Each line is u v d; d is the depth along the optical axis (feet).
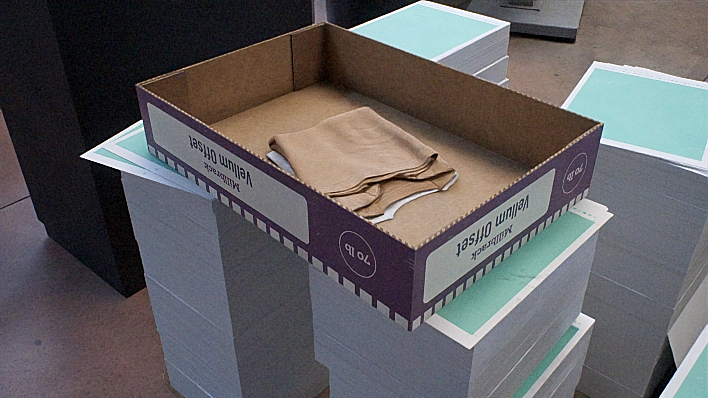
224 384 3.646
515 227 2.453
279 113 3.452
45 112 4.660
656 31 9.887
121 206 4.854
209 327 3.426
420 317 2.204
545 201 2.553
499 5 10.202
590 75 3.940
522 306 2.418
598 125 2.641
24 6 4.138
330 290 2.604
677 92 3.742
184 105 3.180
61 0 3.970
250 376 3.540
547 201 2.567
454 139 3.223
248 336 3.385
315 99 3.584
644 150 3.219
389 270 2.141
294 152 2.951
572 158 2.570
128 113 4.608
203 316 3.425
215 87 3.279
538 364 2.894
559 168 2.520
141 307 5.158
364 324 2.549
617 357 3.858
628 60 9.011
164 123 2.913
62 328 4.980
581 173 2.698
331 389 2.992
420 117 3.375
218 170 2.723
